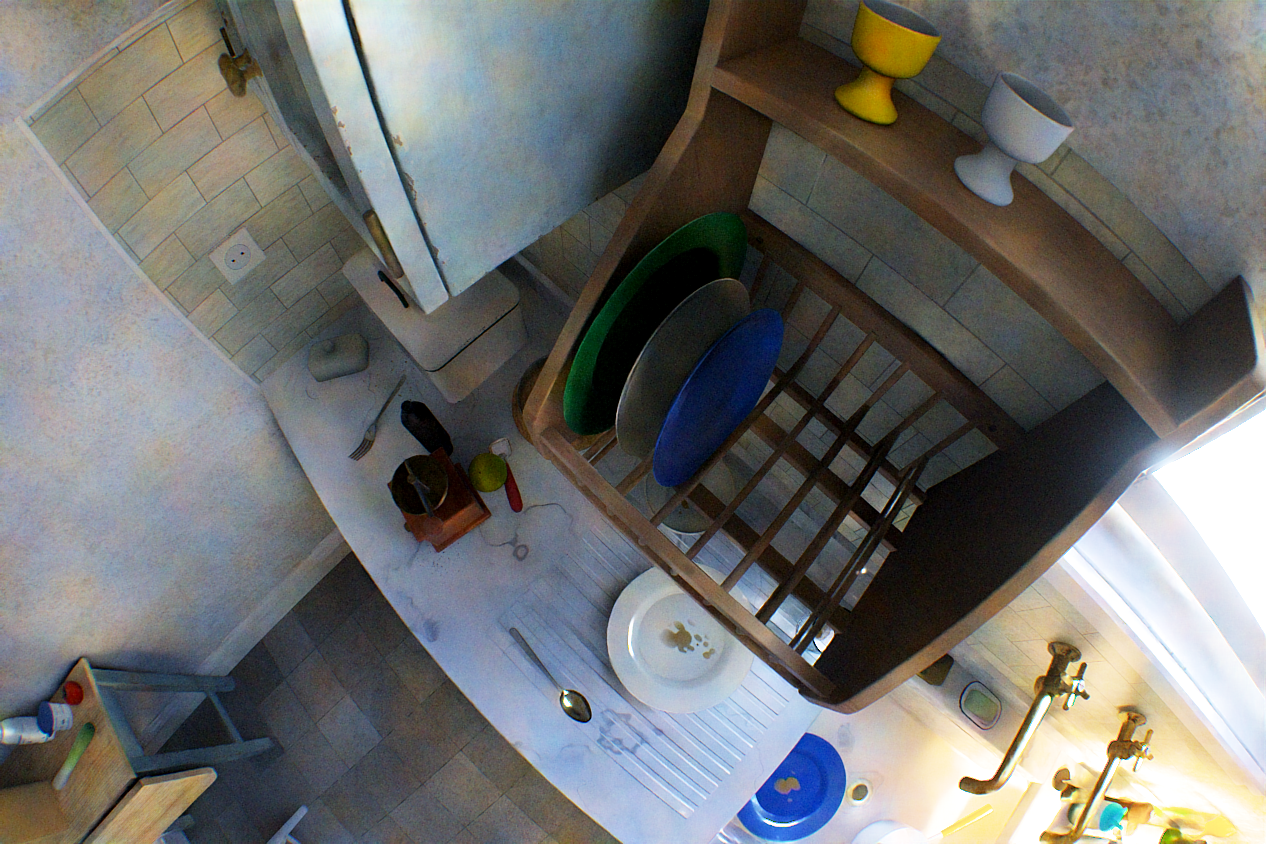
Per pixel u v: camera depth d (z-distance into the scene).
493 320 0.789
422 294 0.284
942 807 0.742
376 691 1.273
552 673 0.670
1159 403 0.182
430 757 1.202
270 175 0.601
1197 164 0.161
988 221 0.222
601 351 0.400
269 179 0.604
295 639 1.291
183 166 0.455
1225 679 0.321
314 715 1.182
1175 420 0.179
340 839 0.976
